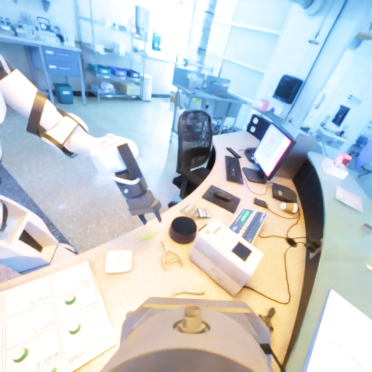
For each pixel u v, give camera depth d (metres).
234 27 4.264
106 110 3.816
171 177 2.593
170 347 0.059
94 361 0.484
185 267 0.755
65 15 3.215
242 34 4.163
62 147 0.612
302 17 3.219
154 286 0.666
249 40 4.075
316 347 0.352
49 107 0.581
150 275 0.693
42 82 3.455
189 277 0.727
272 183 1.542
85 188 2.003
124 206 1.954
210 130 1.782
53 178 1.991
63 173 2.089
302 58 3.363
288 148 1.203
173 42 5.072
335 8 2.881
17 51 3.017
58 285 0.583
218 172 1.440
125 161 0.513
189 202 1.074
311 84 3.354
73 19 3.319
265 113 2.190
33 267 0.656
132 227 1.778
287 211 1.276
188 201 1.078
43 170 2.042
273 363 0.584
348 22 2.810
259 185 1.456
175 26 4.867
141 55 4.589
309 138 1.456
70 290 0.581
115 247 0.741
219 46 4.688
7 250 0.542
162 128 3.876
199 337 0.065
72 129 0.620
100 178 2.188
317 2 2.902
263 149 1.485
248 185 1.409
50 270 0.617
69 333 0.505
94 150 0.523
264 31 3.798
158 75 5.267
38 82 3.412
